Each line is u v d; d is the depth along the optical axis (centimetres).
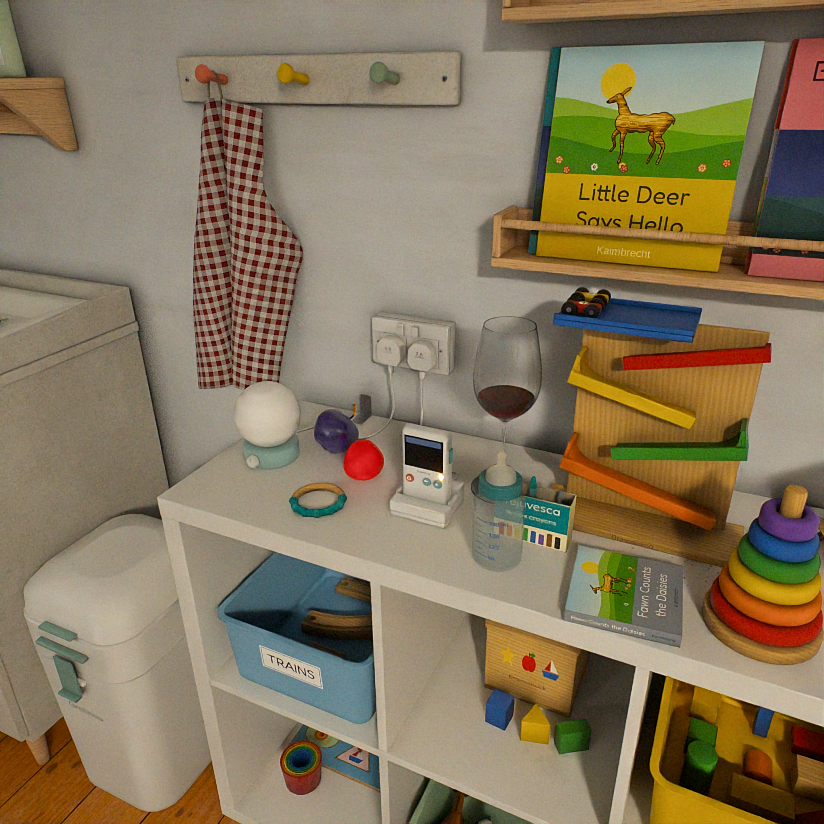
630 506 101.3
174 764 141.2
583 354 92.0
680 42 88.6
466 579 90.0
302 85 111.4
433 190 110.8
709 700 113.3
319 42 109.0
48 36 131.5
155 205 137.2
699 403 90.7
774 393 101.1
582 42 93.3
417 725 114.9
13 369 126.9
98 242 148.2
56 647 125.4
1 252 163.3
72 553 132.9
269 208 121.5
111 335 144.5
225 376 133.3
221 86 117.9
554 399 116.8
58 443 138.7
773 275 88.8
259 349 130.0
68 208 147.9
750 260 89.7
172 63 122.2
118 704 127.6
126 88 128.6
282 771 141.8
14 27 125.8
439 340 117.7
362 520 102.0
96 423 146.3
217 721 129.1
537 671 114.5
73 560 130.7
